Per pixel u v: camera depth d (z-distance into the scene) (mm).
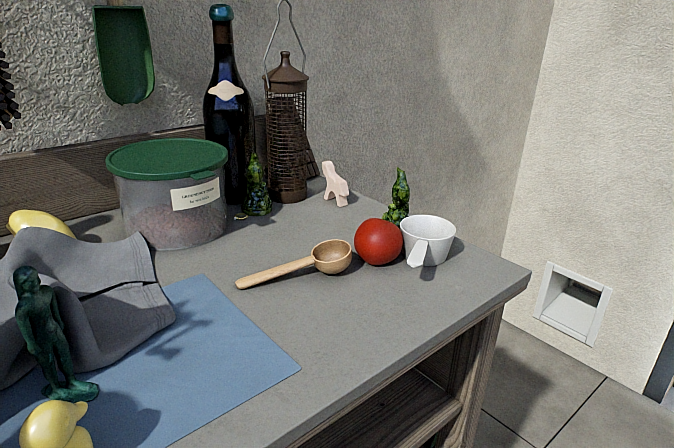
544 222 1712
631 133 1421
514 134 1613
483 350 665
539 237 1743
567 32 1479
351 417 684
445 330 513
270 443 376
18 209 662
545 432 1458
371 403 708
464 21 1224
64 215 705
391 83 1126
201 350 466
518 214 1783
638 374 1603
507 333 1882
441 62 1221
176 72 780
